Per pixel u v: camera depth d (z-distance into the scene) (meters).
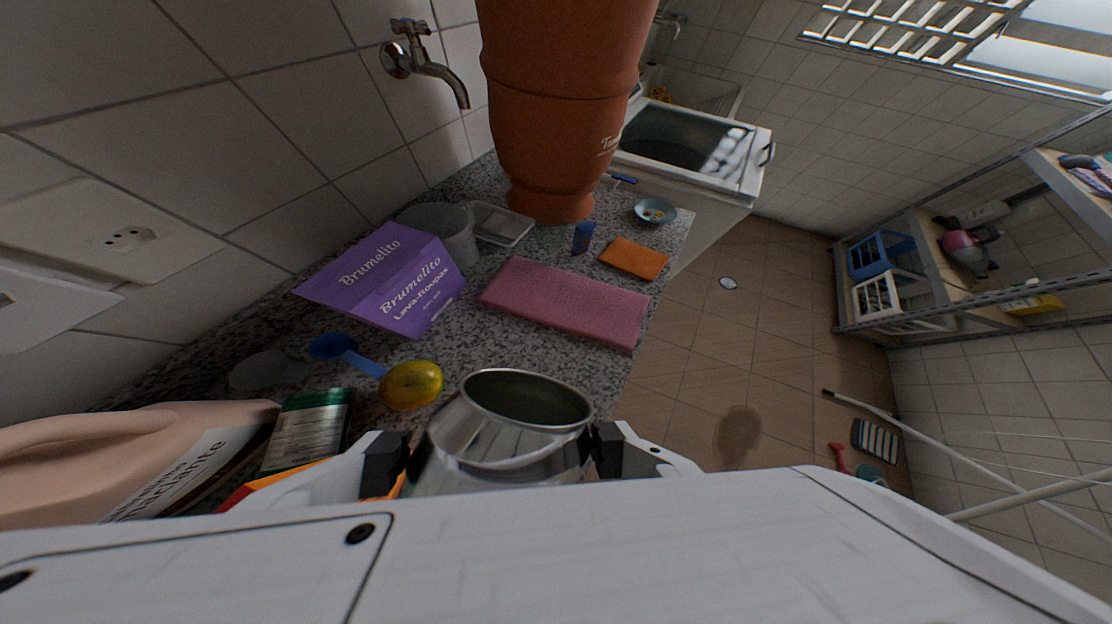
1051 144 1.232
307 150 0.356
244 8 0.255
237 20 0.255
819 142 1.542
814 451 1.169
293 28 0.288
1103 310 0.944
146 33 0.220
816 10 1.153
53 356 0.265
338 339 0.434
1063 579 0.762
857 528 0.060
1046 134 1.211
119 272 0.267
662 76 1.478
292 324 0.444
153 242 0.276
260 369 0.405
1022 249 1.224
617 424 0.116
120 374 0.313
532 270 0.554
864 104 1.337
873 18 1.120
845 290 1.618
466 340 0.464
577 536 0.055
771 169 1.766
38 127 0.203
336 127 0.370
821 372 1.390
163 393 0.341
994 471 0.965
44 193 0.215
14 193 0.208
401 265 0.331
